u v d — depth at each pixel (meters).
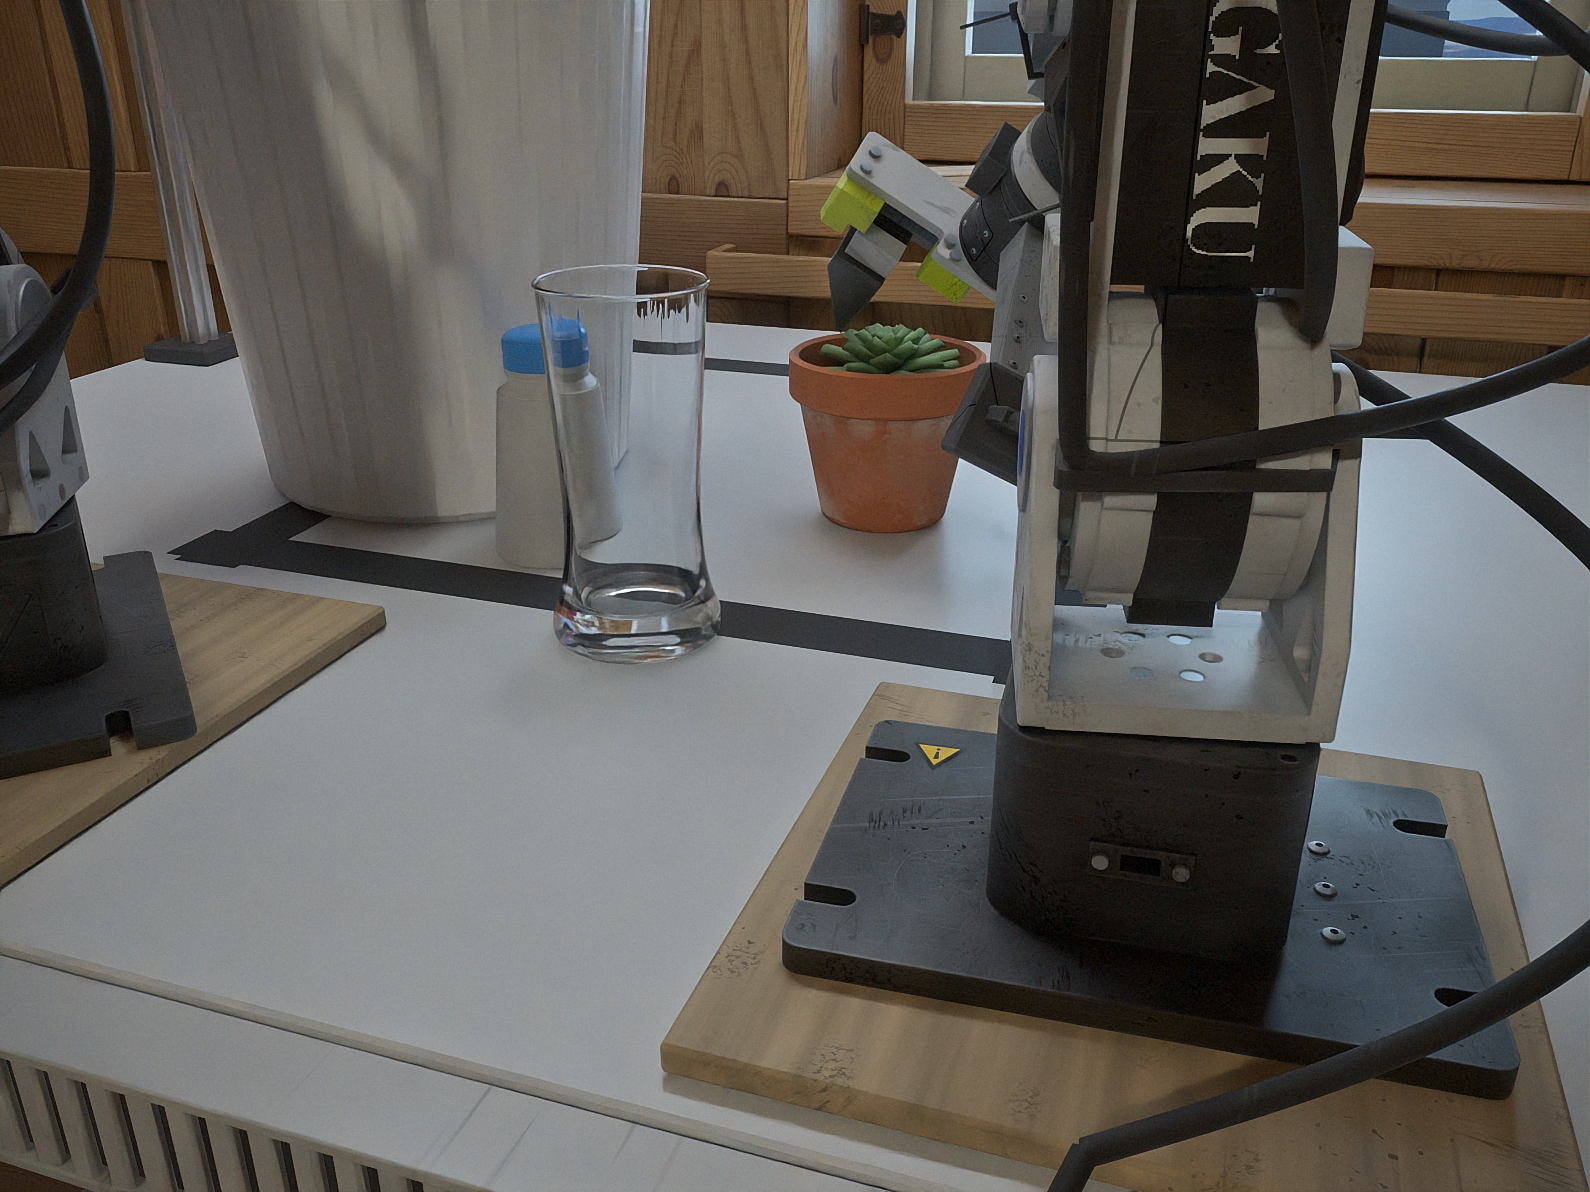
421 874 0.415
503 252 0.647
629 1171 0.312
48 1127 0.359
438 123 0.609
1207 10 0.298
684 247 1.231
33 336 0.391
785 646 0.564
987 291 0.591
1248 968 0.345
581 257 0.678
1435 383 0.964
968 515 0.712
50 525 0.482
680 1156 0.316
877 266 0.614
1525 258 1.013
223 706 0.495
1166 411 0.312
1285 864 0.337
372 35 0.587
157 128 0.970
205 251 1.404
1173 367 0.314
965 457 0.496
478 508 0.700
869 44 1.265
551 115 0.634
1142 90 0.306
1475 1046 0.319
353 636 0.560
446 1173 0.312
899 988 0.349
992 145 0.558
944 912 0.366
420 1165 0.314
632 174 0.703
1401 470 0.781
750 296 1.228
